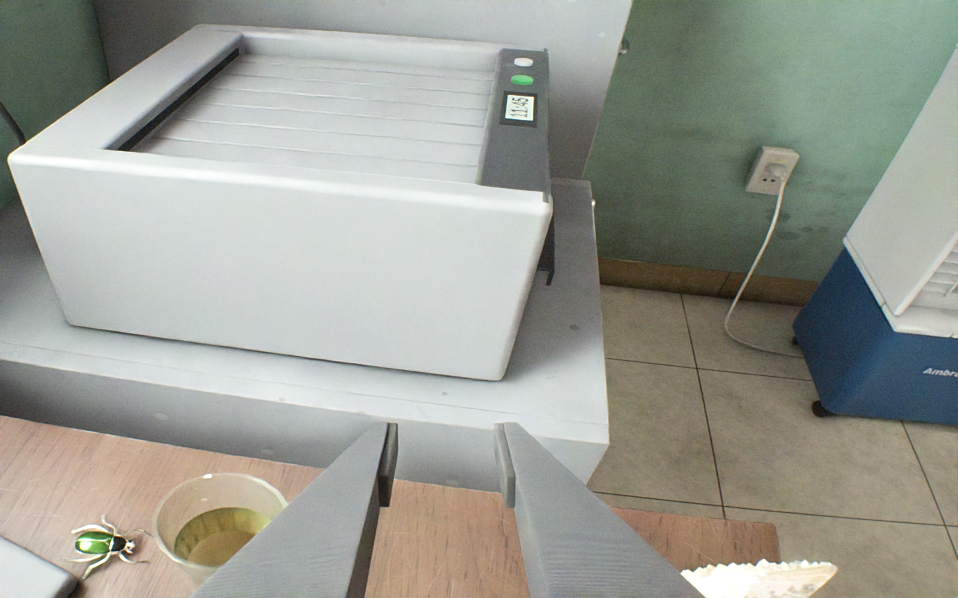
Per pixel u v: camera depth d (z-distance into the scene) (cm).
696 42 131.2
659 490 125.7
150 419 63.5
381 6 85.6
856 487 125.2
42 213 53.9
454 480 62.0
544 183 48.4
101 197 51.7
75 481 48.3
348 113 63.7
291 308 56.6
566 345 64.0
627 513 46.9
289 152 57.4
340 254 51.6
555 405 57.8
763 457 132.0
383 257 51.1
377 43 74.1
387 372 60.8
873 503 122.0
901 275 117.2
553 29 83.9
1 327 64.4
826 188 147.8
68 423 67.0
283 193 48.5
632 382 149.4
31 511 46.0
